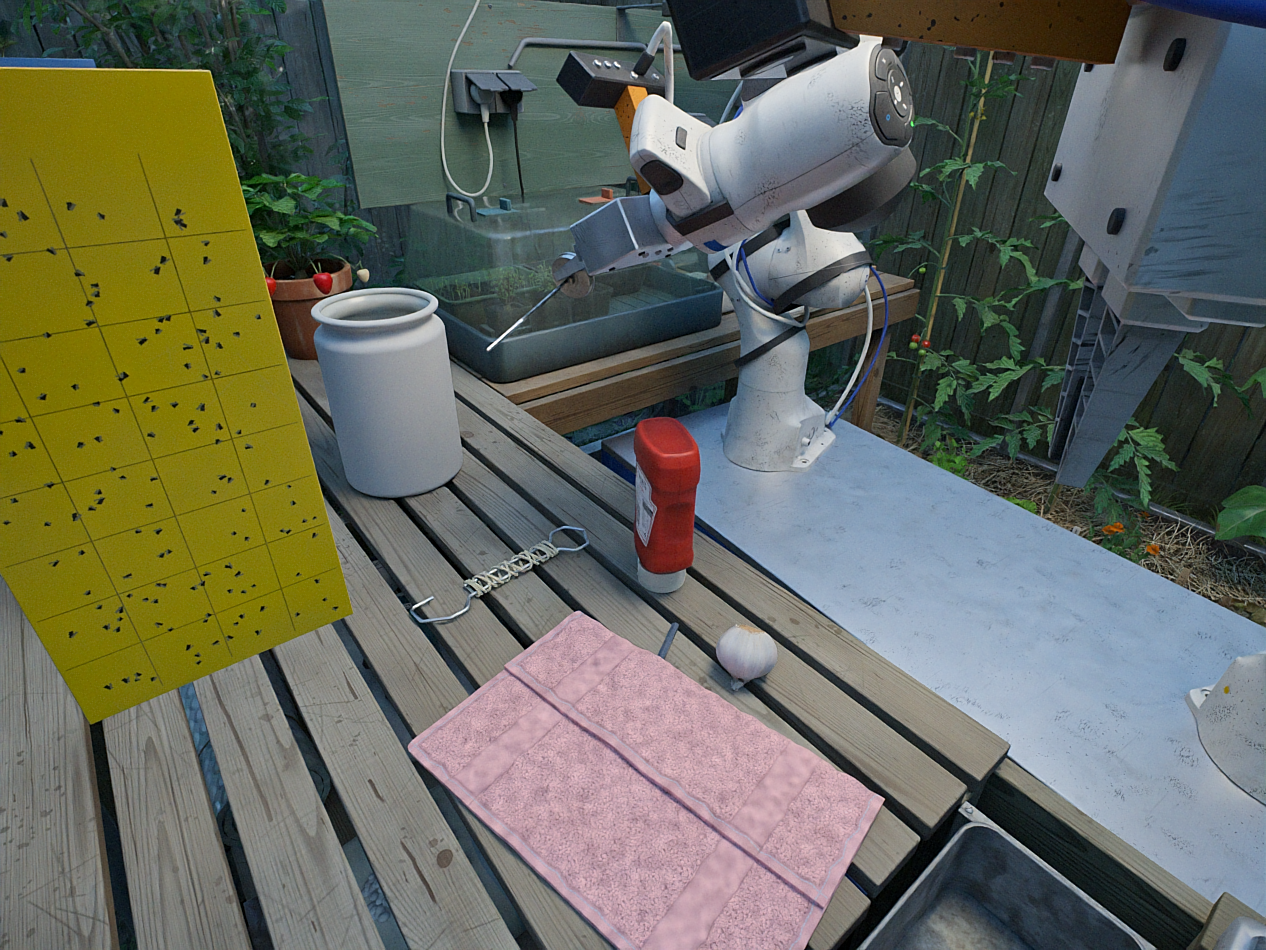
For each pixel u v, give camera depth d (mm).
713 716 534
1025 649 811
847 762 516
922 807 481
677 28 161
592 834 454
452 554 725
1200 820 629
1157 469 2136
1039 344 2114
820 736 532
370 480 790
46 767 495
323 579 299
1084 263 227
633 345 1238
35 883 425
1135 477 2176
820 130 464
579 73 520
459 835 907
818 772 494
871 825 469
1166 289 145
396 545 729
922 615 858
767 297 1055
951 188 2362
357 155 1270
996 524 1036
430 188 1379
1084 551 982
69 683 250
